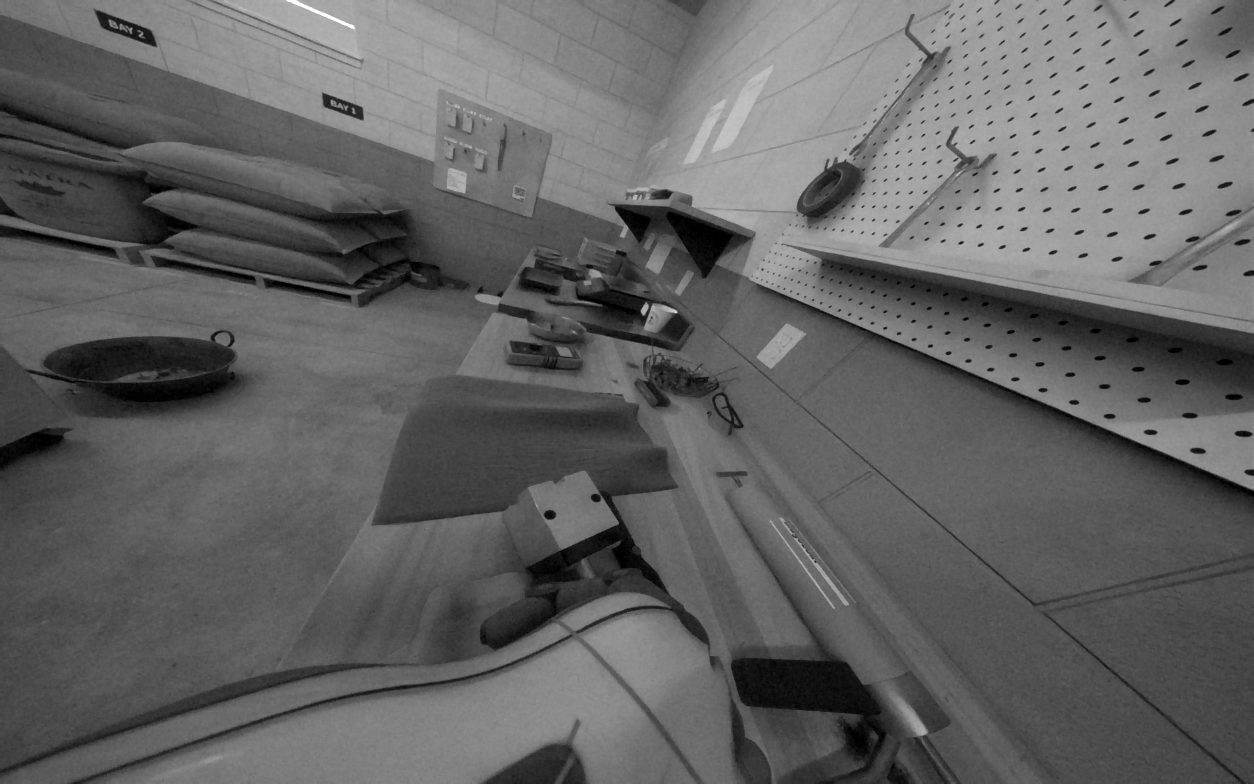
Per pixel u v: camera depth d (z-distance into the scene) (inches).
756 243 34.84
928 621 14.80
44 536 30.54
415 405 17.66
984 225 15.98
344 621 8.99
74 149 68.86
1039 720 11.51
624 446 19.16
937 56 19.90
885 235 20.58
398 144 99.14
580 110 99.30
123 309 60.55
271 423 48.66
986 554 13.71
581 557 9.62
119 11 75.77
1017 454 13.66
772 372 27.73
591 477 16.46
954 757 10.55
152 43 79.60
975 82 18.09
